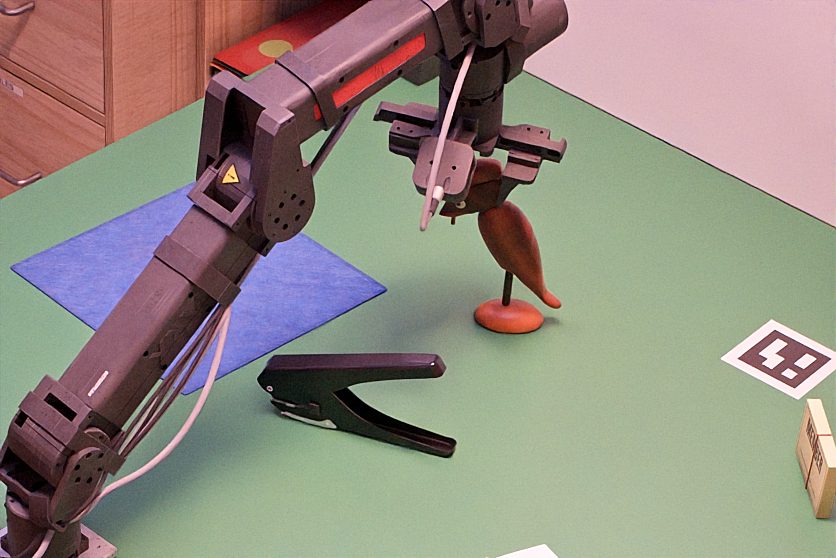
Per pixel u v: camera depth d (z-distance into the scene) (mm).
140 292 1914
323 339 2245
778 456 2159
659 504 2098
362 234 2378
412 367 2070
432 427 2158
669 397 2213
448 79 2027
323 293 2296
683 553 2052
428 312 2288
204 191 1913
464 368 2226
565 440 2156
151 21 3072
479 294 2315
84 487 1923
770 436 2180
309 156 2477
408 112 2111
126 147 2467
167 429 2131
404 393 2192
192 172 2441
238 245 1911
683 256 2386
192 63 3179
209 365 2201
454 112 2054
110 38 3035
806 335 2299
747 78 2425
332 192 2430
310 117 1886
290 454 2116
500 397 2197
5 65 3221
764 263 2386
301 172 1890
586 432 2167
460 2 1942
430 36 1935
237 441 2125
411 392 2194
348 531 2045
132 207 2387
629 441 2161
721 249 2399
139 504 2053
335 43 1903
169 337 1914
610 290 2334
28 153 3286
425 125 2114
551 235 2398
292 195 1905
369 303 2292
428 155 2034
